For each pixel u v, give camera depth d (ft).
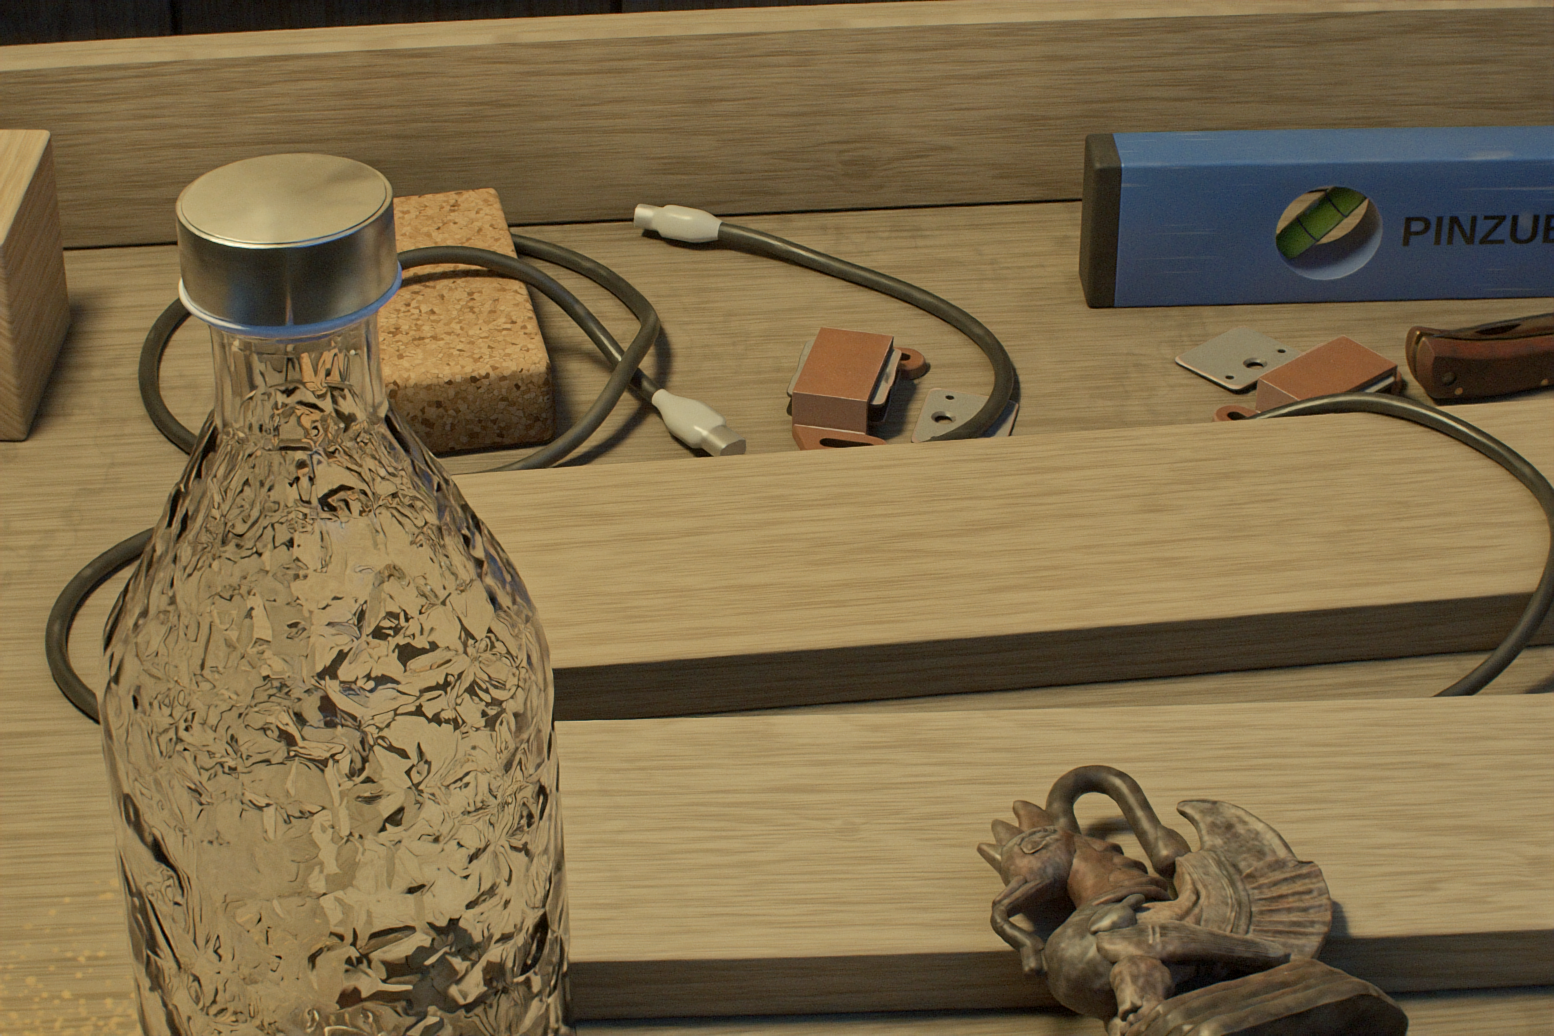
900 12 3.889
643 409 3.672
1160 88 3.947
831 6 3.901
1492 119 4.005
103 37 4.018
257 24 4.029
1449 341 3.642
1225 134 3.792
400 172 3.919
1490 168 3.763
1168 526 3.386
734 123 3.924
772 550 3.354
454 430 3.583
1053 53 3.912
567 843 3.008
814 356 3.656
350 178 2.365
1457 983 2.945
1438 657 3.328
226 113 3.859
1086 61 3.921
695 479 3.450
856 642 3.240
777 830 3.022
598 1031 2.916
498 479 3.450
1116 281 3.814
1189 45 3.921
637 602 3.287
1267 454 3.486
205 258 2.305
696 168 3.950
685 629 3.254
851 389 3.605
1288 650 3.304
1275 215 3.780
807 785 3.071
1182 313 3.826
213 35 3.851
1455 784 3.069
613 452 3.607
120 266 3.907
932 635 3.247
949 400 3.670
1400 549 3.356
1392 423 3.531
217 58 3.822
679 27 3.861
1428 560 3.341
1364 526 3.386
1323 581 3.314
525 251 3.913
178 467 3.585
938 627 3.256
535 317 3.641
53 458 3.599
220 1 4.009
